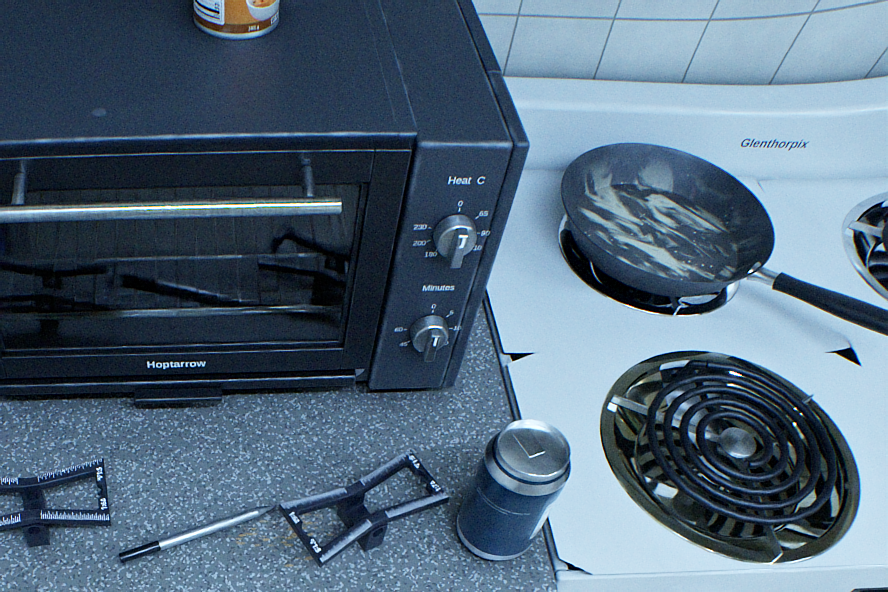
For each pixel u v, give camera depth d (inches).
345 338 30.29
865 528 30.62
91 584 29.39
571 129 38.32
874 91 38.29
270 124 24.42
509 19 36.31
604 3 35.73
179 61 25.98
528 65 38.17
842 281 37.05
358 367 31.49
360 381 33.91
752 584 31.04
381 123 24.52
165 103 24.88
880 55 38.43
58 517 28.79
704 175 37.57
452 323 30.00
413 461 30.03
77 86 25.30
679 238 36.87
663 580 30.46
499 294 36.04
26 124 24.36
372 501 31.16
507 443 26.52
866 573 30.76
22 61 25.99
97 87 25.27
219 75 25.62
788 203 39.62
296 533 28.85
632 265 33.76
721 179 37.20
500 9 35.93
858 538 30.40
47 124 24.36
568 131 38.41
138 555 29.65
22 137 24.06
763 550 30.67
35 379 31.55
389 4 27.90
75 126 24.31
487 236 27.04
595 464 31.81
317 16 27.41
